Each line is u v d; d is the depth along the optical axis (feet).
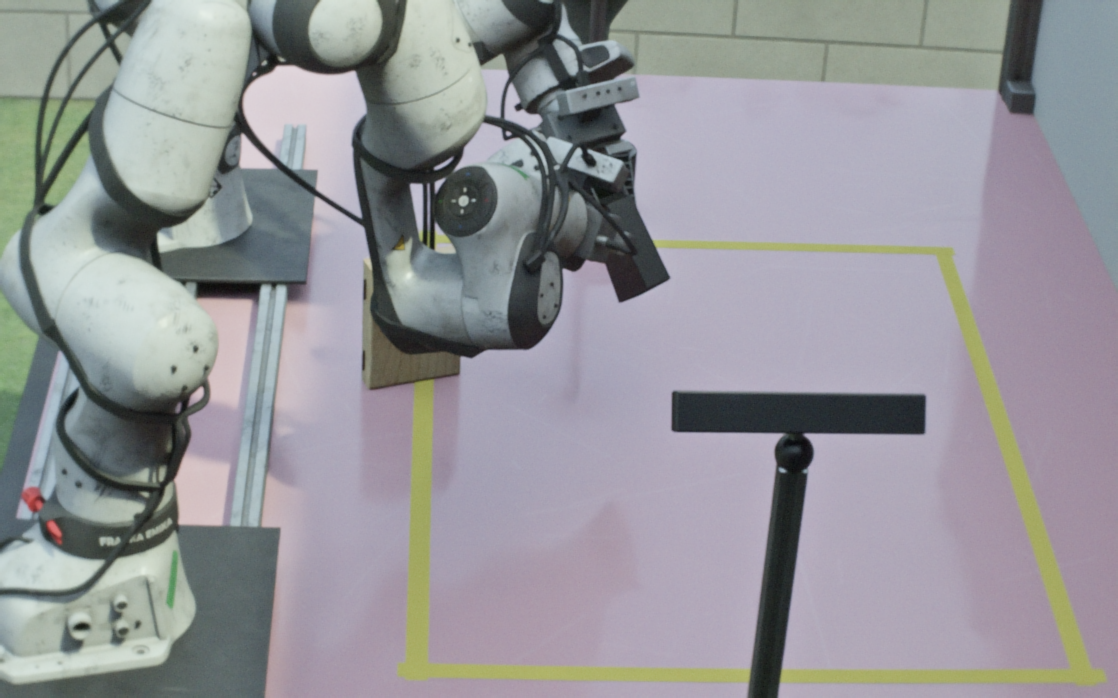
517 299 7.605
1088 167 10.530
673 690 7.638
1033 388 9.337
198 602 7.691
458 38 7.168
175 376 6.804
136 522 7.221
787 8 16.613
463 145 7.342
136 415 6.949
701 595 8.080
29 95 16.845
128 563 7.319
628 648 7.812
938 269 10.122
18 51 16.670
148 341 6.749
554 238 7.641
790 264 10.084
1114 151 10.122
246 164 10.599
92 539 7.252
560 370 9.263
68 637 7.344
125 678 7.335
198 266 9.556
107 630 7.382
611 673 7.694
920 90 11.671
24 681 7.280
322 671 7.620
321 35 6.714
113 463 7.133
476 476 8.615
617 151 8.743
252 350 9.263
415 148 7.286
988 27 16.698
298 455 8.665
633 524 8.414
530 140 8.053
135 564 7.326
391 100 7.184
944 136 11.241
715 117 11.264
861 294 9.900
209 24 6.751
